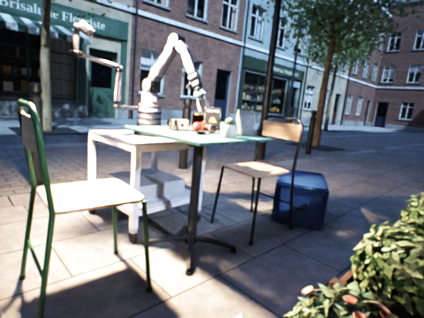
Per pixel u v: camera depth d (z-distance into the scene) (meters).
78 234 1.795
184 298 1.305
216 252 1.740
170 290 1.351
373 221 2.488
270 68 4.681
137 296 1.289
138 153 1.649
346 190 3.434
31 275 1.361
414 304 0.721
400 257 0.773
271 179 3.638
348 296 0.543
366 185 3.774
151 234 1.891
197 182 1.653
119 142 1.746
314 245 1.943
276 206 2.279
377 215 2.651
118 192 1.294
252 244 1.874
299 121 2.057
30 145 0.995
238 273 1.541
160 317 1.177
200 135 1.476
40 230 1.797
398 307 0.802
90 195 1.223
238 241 1.906
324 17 6.288
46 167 0.957
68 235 1.770
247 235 2.007
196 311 1.230
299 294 1.407
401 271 0.732
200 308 1.251
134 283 1.377
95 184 1.375
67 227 1.871
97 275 1.409
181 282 1.419
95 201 1.161
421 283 0.702
